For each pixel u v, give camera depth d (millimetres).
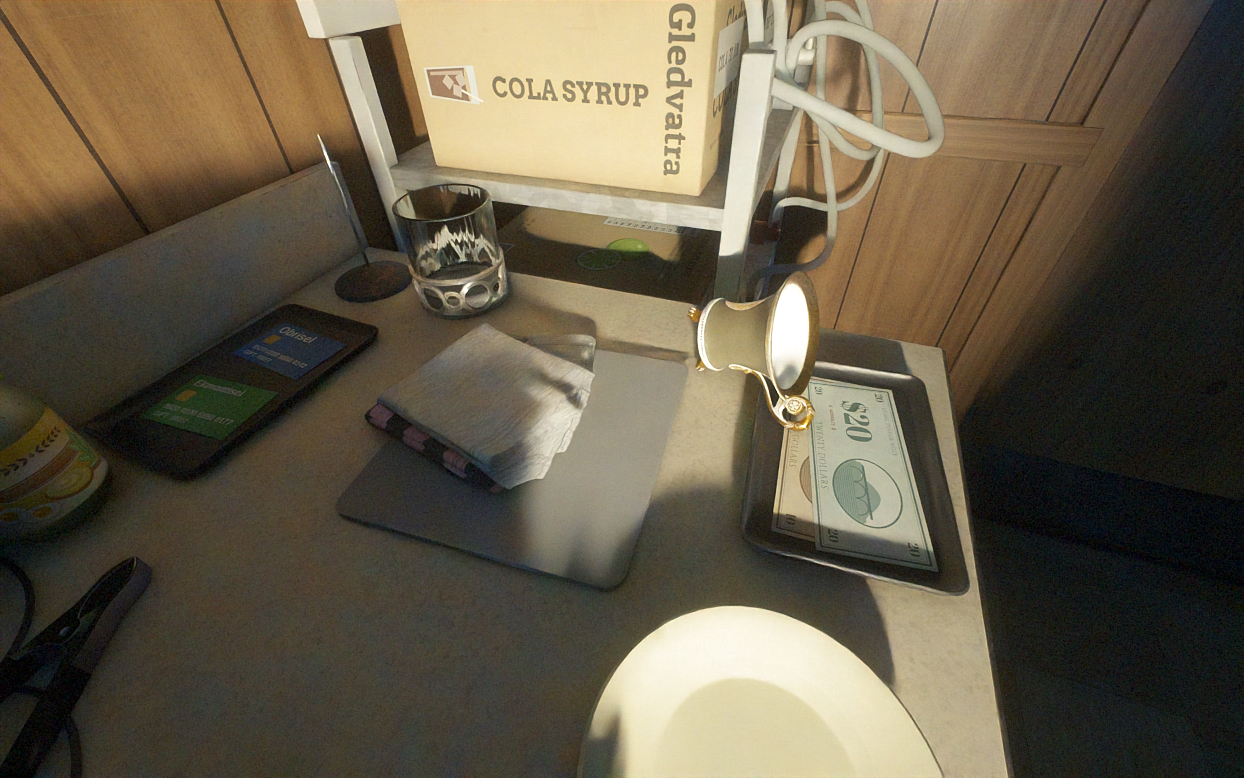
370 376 435
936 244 944
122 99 394
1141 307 926
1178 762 955
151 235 422
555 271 616
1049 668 1080
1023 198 853
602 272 611
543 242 676
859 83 834
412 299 527
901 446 356
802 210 992
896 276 1007
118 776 228
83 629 263
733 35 465
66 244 382
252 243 489
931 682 248
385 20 550
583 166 504
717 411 393
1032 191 842
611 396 403
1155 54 689
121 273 399
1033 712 1021
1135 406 1039
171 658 265
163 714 246
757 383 416
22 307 352
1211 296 879
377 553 308
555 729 237
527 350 428
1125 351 982
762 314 363
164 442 378
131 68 395
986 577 1234
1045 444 1163
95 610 270
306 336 473
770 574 292
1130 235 866
